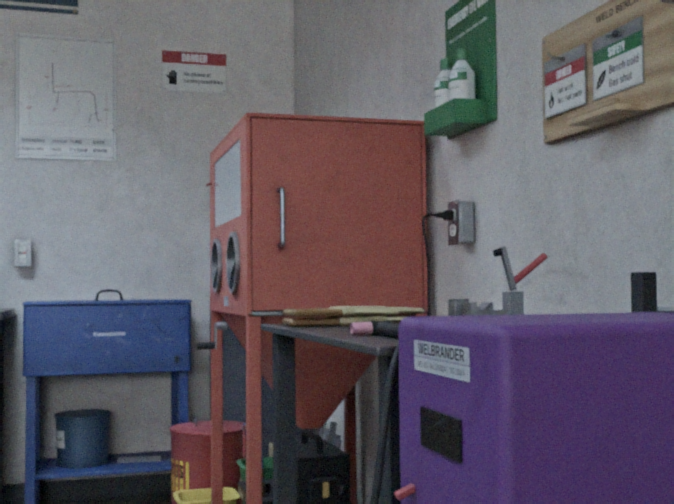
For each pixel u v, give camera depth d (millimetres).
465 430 808
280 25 4253
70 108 3962
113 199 4000
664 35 1505
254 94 4203
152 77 4073
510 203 2085
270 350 2508
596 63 1701
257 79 4210
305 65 4046
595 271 1737
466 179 2326
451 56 2405
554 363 755
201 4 4152
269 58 4231
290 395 1764
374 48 3075
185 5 4131
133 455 3835
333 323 1683
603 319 847
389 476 1103
